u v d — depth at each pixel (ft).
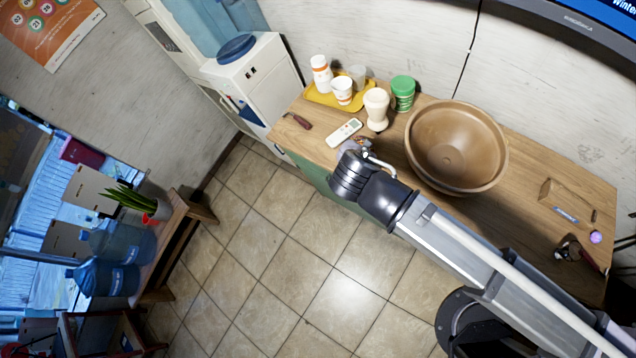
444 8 1.369
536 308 0.597
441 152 1.965
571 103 1.252
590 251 1.252
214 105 4.886
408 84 1.993
